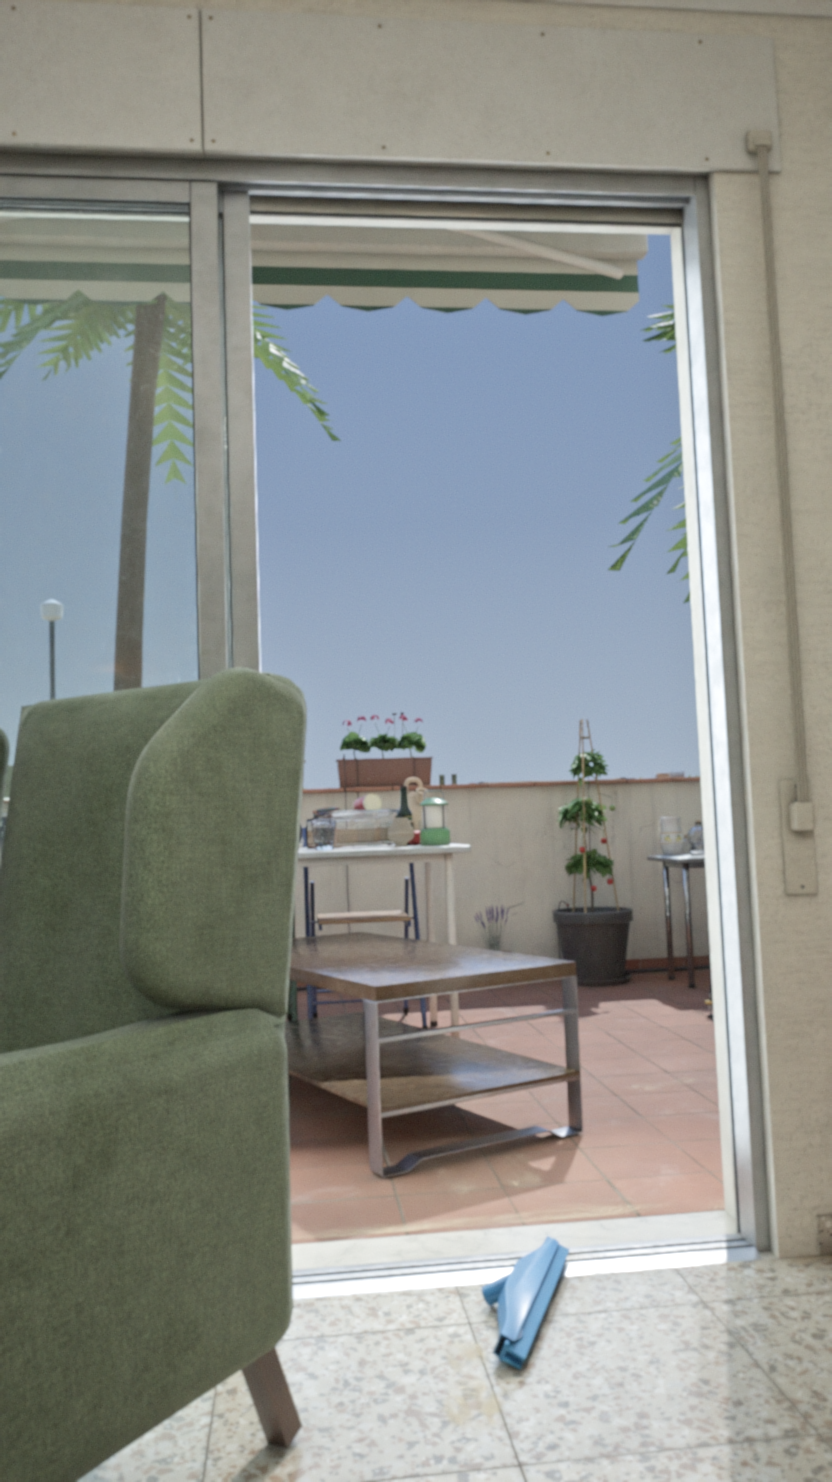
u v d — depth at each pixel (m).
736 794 2.085
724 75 2.156
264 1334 1.296
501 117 2.096
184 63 2.033
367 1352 1.689
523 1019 2.744
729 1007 2.112
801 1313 1.768
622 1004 4.753
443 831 3.857
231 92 2.039
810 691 2.087
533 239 3.124
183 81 2.030
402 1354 1.678
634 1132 2.817
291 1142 2.836
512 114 2.099
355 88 2.067
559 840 5.721
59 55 2.008
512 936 5.652
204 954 1.288
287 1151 1.363
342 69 2.067
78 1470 1.061
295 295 3.083
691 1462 1.372
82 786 1.661
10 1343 0.999
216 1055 1.266
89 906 1.605
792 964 2.039
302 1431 1.474
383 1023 3.599
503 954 3.056
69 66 2.008
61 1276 1.052
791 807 2.037
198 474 2.024
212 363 2.044
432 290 3.130
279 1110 1.346
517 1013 4.623
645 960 5.711
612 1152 2.655
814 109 2.188
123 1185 1.126
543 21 2.137
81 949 1.599
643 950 5.724
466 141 2.084
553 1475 1.355
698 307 2.175
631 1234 2.129
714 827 2.176
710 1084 3.289
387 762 5.669
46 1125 1.051
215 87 2.036
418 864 5.628
